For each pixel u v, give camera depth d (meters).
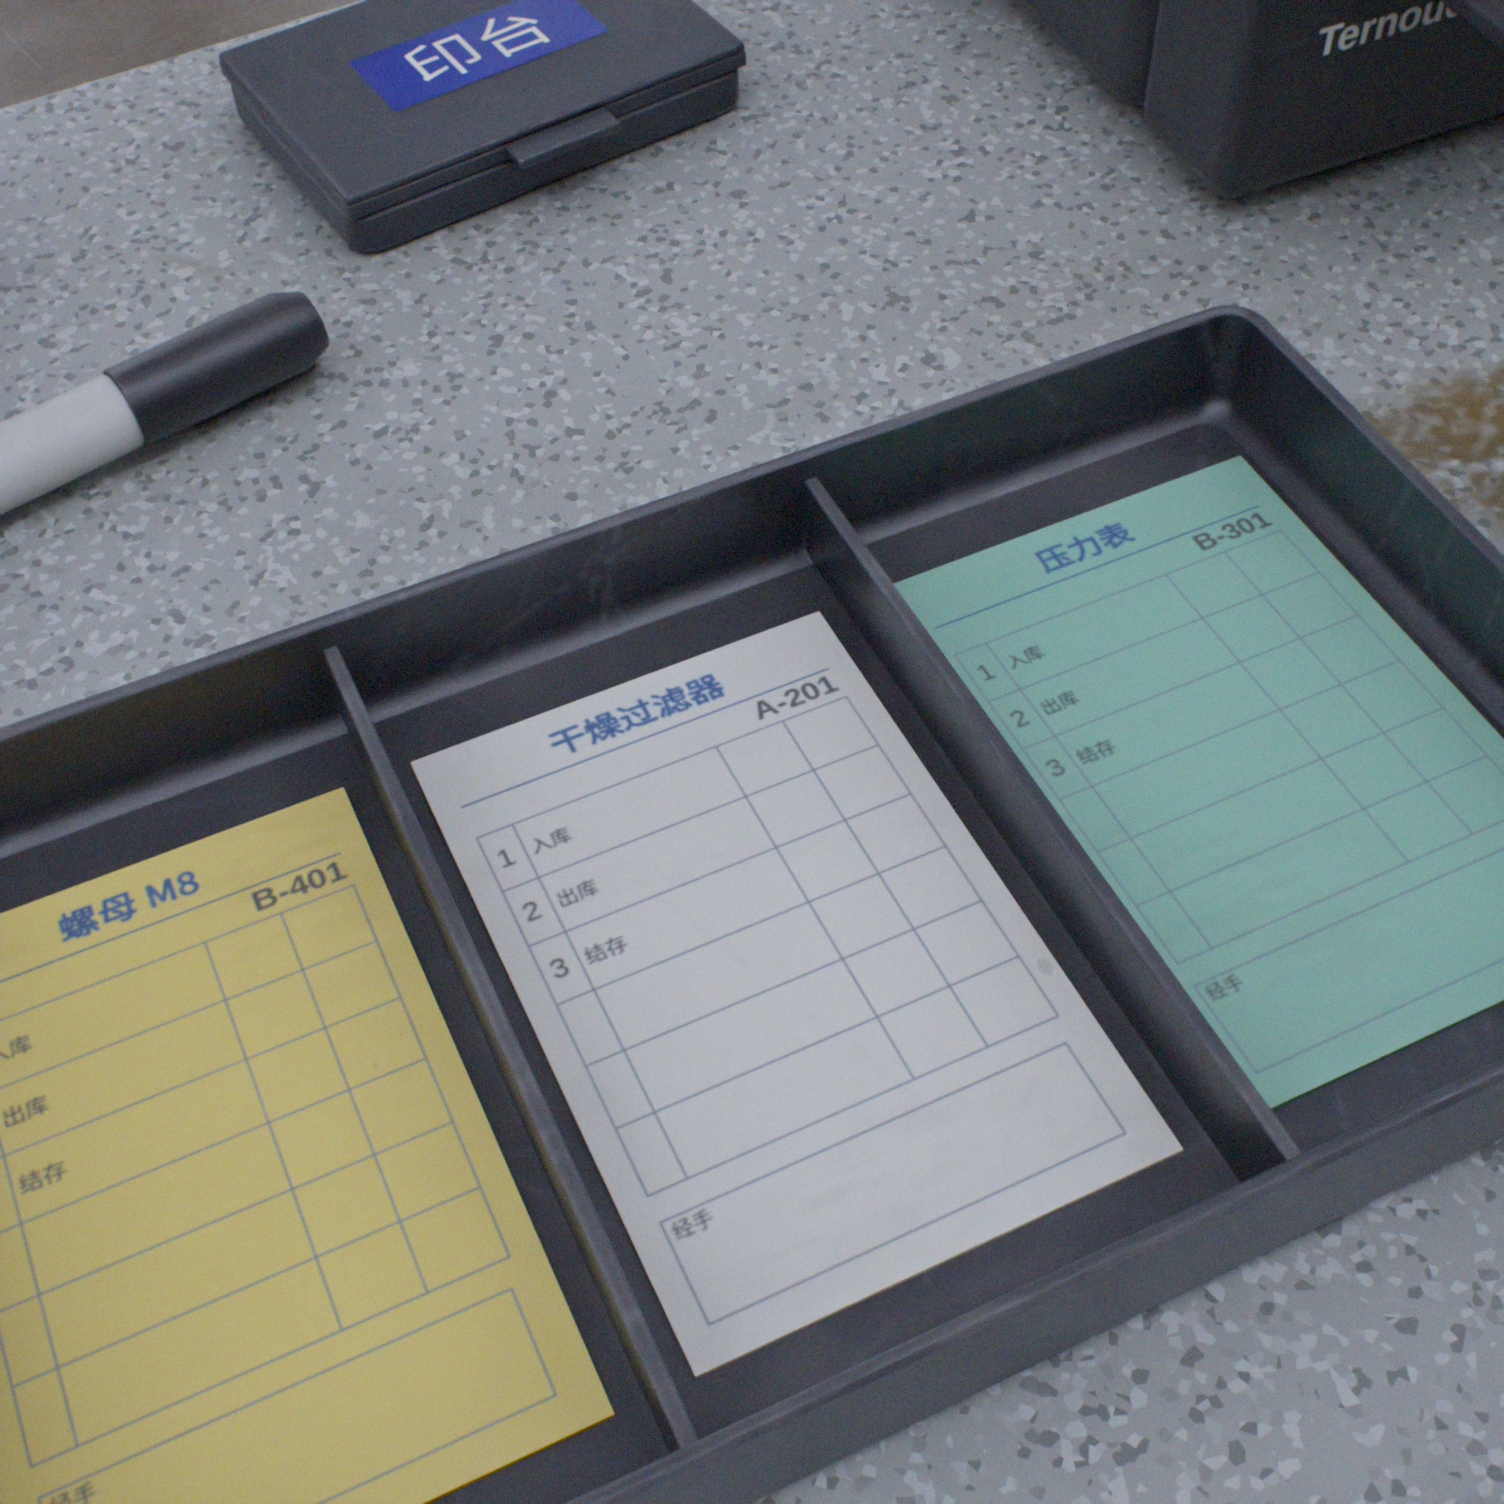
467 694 0.382
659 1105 0.324
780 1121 0.321
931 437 0.394
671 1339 0.300
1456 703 0.371
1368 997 0.332
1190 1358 0.299
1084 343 0.446
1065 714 0.372
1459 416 0.425
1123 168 0.486
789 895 0.349
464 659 0.382
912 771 0.365
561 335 0.454
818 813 0.360
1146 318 0.451
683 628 0.390
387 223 0.468
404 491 0.423
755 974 0.339
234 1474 0.288
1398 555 0.386
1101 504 0.408
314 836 0.360
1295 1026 0.329
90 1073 0.331
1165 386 0.415
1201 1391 0.296
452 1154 0.319
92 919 0.350
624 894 0.350
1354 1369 0.297
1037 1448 0.292
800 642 0.386
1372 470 0.384
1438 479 0.415
